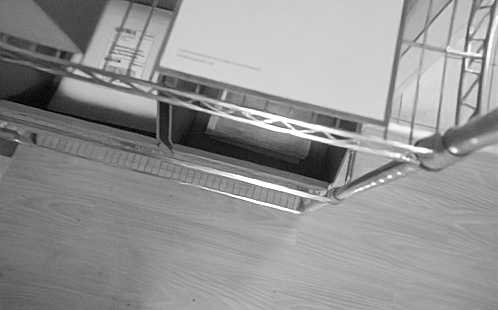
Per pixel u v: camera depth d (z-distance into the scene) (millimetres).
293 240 1090
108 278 1045
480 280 1075
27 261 1054
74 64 294
